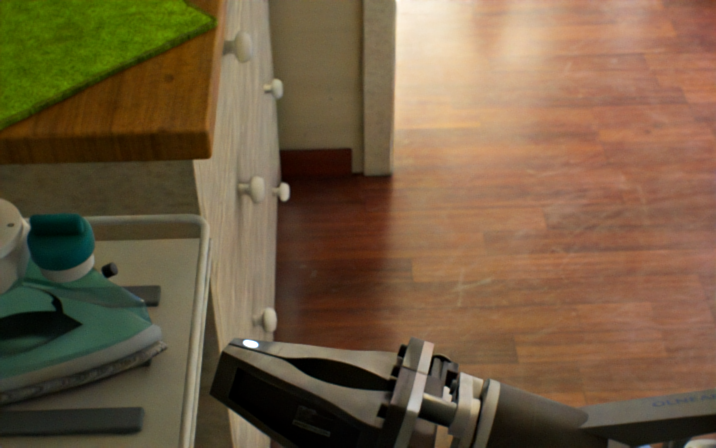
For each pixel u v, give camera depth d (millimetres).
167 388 645
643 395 1725
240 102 1209
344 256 1961
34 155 771
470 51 2455
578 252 1968
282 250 1972
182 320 685
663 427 377
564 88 2349
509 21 2550
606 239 1994
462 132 2233
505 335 1819
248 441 1186
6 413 624
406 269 1936
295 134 2065
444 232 2008
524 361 1777
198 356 663
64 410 625
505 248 1976
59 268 582
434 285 1906
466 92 2337
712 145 2201
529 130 2238
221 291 950
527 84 2360
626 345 1803
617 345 1803
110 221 723
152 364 659
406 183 2112
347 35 1917
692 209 2056
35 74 807
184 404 608
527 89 2346
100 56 822
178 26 856
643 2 2613
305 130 2059
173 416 630
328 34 1914
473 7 2596
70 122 770
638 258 1957
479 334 1821
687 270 1934
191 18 865
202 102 788
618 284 1908
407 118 2268
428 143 2206
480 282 1912
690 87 2351
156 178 796
